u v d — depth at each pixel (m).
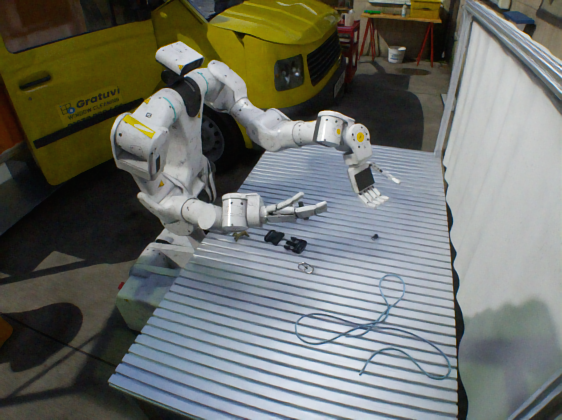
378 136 3.423
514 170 0.705
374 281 1.075
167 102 0.981
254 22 2.222
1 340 1.649
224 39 2.181
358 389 0.809
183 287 1.078
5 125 1.888
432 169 1.579
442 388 0.802
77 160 2.215
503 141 0.801
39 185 2.486
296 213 0.957
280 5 2.660
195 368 0.864
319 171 1.587
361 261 1.156
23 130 1.919
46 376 1.541
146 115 0.947
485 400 0.653
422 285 1.054
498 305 0.666
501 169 0.810
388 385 0.812
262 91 2.330
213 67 1.207
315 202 1.405
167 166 1.217
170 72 0.998
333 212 1.354
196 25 2.177
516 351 0.578
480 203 0.927
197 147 1.226
